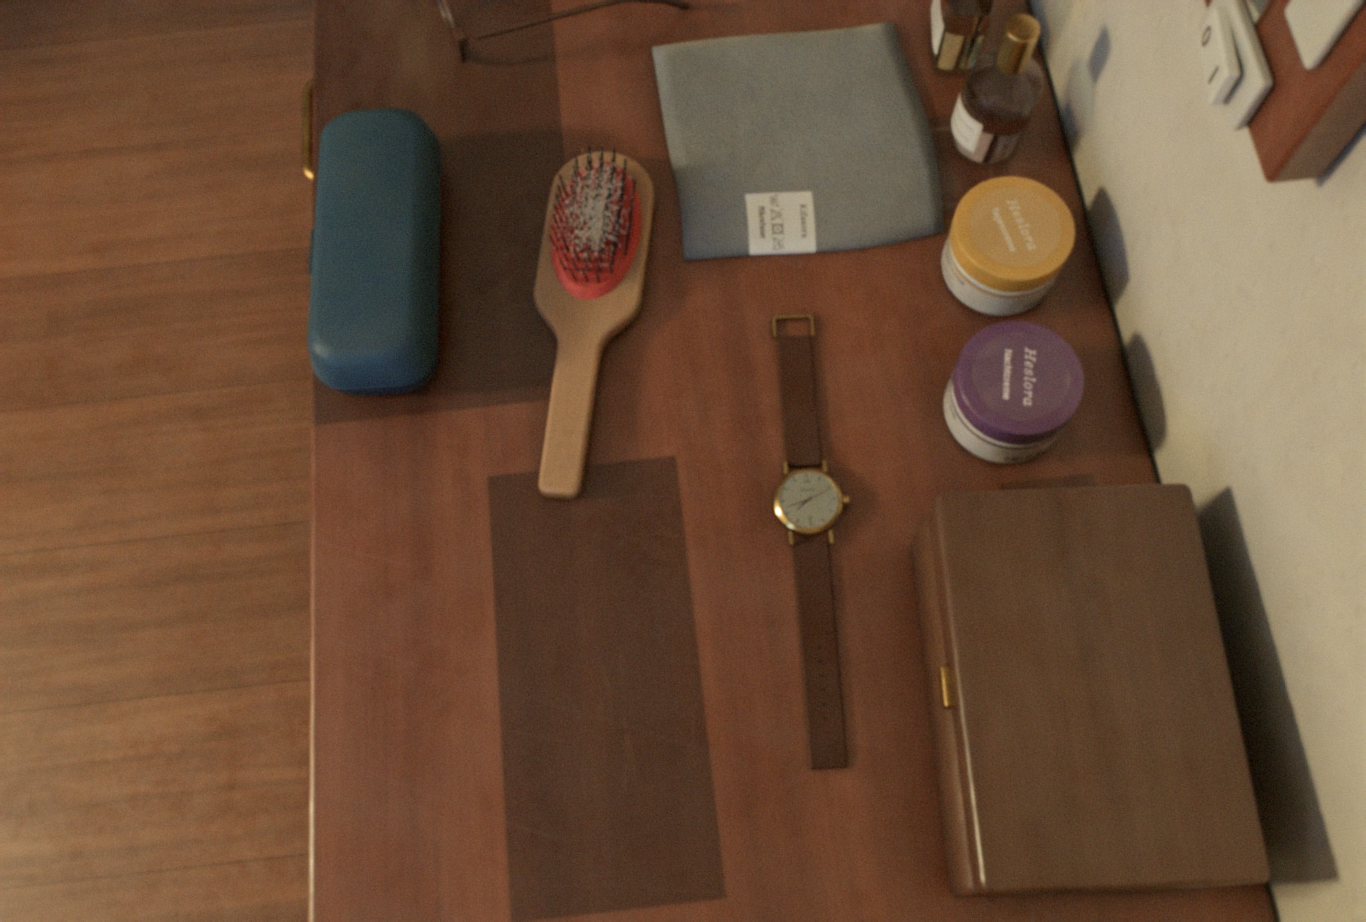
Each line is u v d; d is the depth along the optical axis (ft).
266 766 4.308
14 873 4.199
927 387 2.081
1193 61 1.746
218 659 4.456
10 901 4.165
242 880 4.169
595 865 1.810
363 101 2.335
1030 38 1.972
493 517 2.016
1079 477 2.013
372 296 2.003
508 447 2.062
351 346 1.970
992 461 2.028
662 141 2.282
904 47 2.346
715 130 2.274
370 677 1.923
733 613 1.945
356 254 2.033
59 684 4.438
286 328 4.954
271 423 4.800
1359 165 1.379
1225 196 1.696
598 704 1.898
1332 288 1.459
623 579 1.971
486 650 1.934
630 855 1.814
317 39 2.394
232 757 4.323
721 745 1.869
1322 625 1.563
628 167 2.220
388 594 1.973
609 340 2.119
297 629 4.489
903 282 2.157
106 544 4.633
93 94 5.417
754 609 1.946
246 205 5.178
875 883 1.789
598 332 2.097
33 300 5.036
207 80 5.428
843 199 2.213
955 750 1.689
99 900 4.158
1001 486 2.011
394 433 2.077
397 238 2.042
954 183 2.230
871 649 1.917
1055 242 2.019
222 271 5.062
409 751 1.879
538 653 1.930
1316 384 1.516
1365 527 1.444
